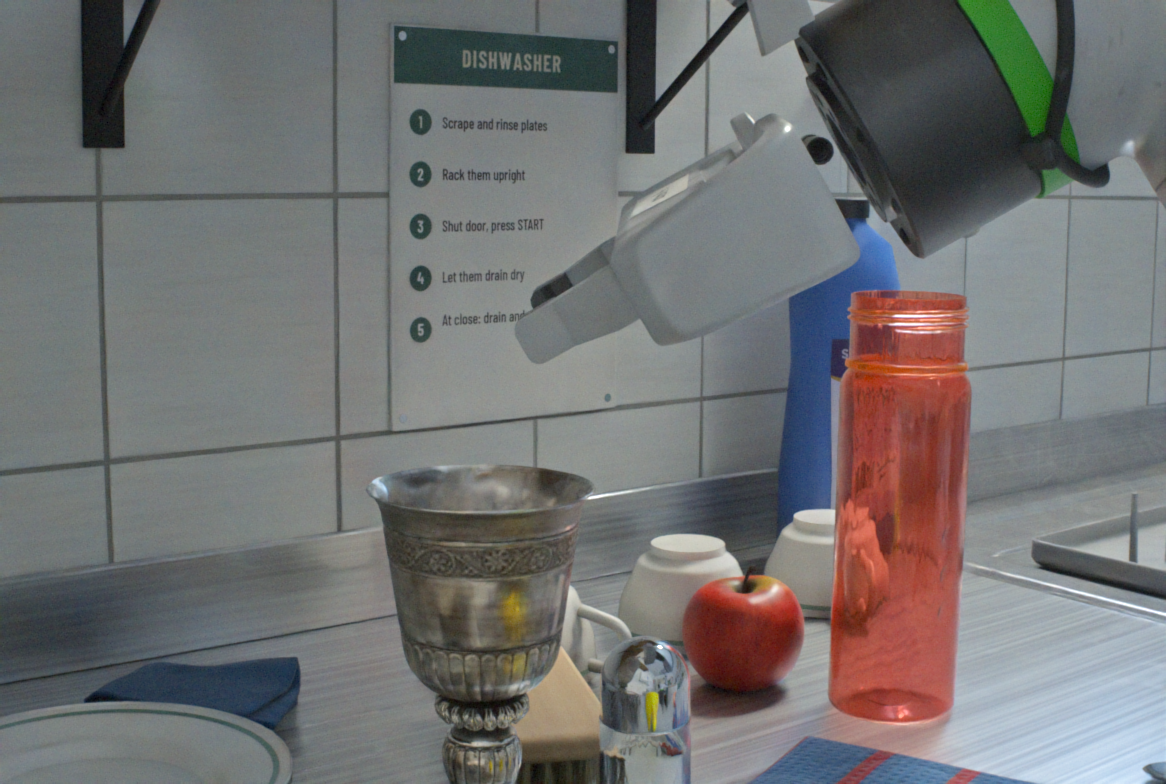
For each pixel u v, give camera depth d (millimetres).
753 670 824
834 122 553
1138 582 1047
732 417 1156
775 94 1146
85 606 852
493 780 542
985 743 759
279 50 899
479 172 990
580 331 537
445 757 547
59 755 661
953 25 513
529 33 1001
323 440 950
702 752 750
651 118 1052
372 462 971
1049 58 505
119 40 832
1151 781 705
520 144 1007
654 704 579
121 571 863
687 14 1086
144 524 882
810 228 480
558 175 1029
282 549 926
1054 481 1394
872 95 516
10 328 821
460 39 970
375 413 969
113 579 861
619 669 583
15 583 826
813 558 986
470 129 982
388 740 761
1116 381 1467
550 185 1026
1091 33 503
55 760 658
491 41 984
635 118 1059
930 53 513
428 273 976
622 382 1088
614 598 1027
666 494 1109
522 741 671
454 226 984
